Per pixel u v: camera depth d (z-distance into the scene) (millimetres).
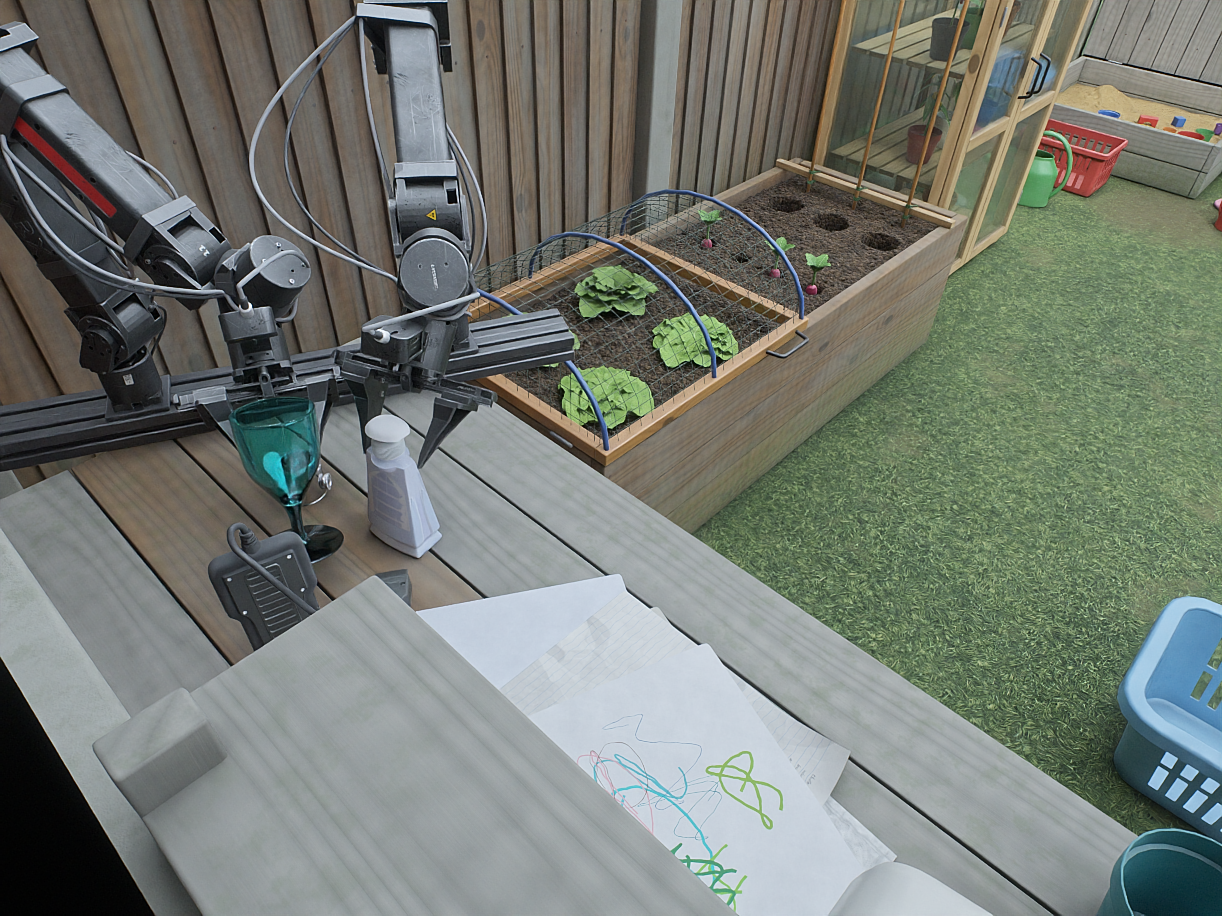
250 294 821
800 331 1969
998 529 2133
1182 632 1671
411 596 855
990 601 1955
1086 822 697
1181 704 1743
